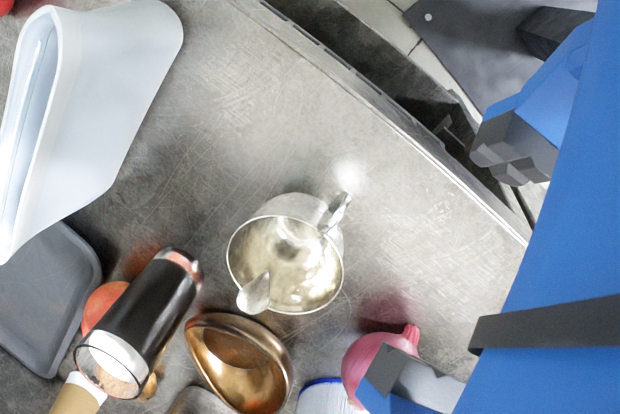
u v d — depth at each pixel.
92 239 0.414
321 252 0.346
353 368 0.342
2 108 0.362
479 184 0.339
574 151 0.050
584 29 0.073
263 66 0.297
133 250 0.407
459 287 0.350
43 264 0.450
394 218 0.332
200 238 0.381
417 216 0.327
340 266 0.286
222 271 0.393
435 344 0.385
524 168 0.094
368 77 0.955
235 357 0.440
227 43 0.294
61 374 0.575
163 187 0.363
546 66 0.083
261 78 0.301
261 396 0.430
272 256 0.346
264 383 0.433
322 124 0.309
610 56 0.050
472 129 0.767
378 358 0.091
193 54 0.302
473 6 0.980
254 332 0.387
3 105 0.360
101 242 0.413
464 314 0.362
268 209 0.289
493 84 1.061
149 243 0.397
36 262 0.452
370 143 0.308
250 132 0.323
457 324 0.369
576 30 0.076
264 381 0.433
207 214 0.367
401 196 0.322
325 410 0.401
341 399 0.408
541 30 0.812
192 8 0.286
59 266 0.444
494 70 1.043
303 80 0.296
